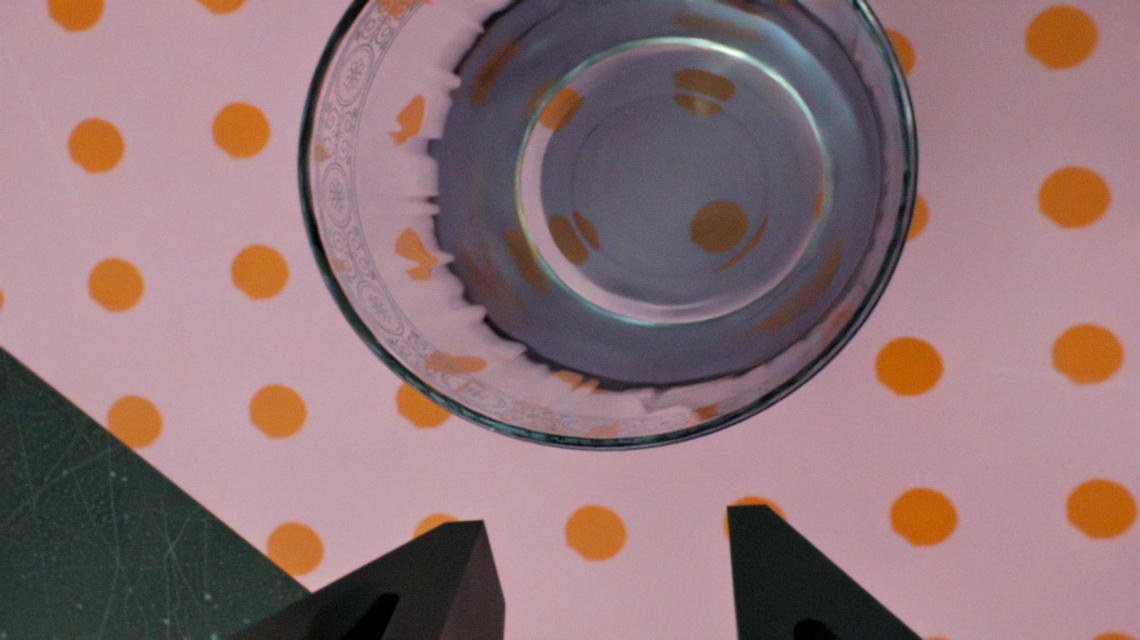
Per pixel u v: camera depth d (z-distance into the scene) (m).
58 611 0.329
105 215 0.316
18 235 0.321
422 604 0.126
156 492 0.322
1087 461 0.283
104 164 0.315
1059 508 0.285
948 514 0.289
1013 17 0.278
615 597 0.304
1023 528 0.287
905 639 0.129
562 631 0.306
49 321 0.321
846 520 0.293
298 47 0.305
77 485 0.325
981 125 0.281
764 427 0.294
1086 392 0.282
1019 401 0.284
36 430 0.326
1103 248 0.279
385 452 0.310
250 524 0.317
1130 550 0.283
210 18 0.308
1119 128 0.276
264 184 0.309
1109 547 0.284
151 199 0.314
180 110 0.311
